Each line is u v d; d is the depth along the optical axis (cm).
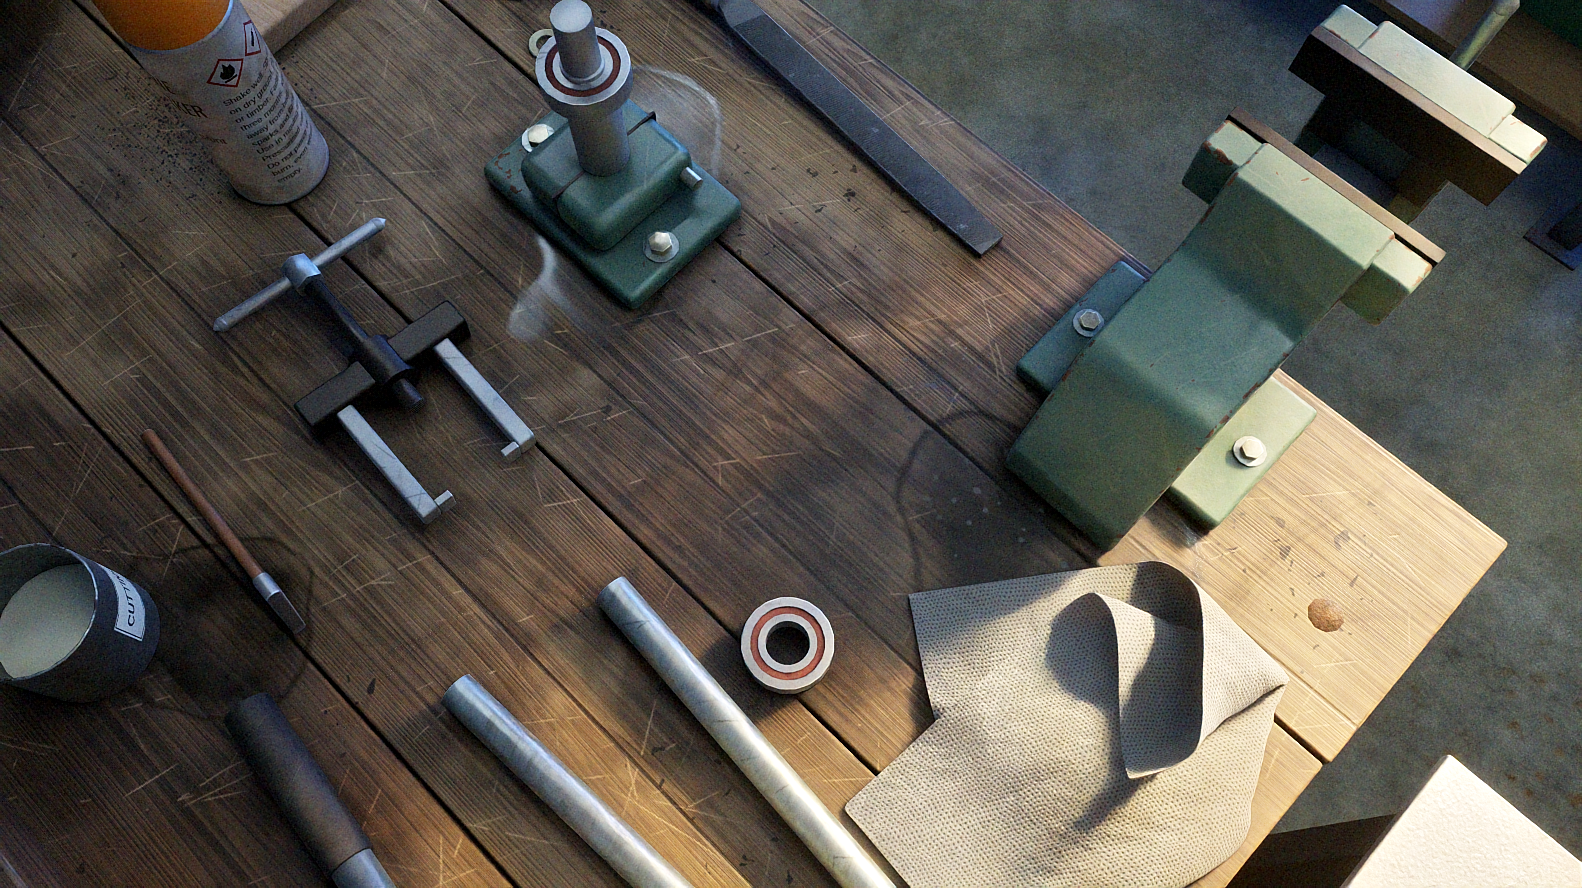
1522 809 154.4
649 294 78.0
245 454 75.3
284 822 68.0
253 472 74.9
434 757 69.0
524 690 70.3
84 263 79.9
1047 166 186.7
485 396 74.4
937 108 83.6
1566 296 178.6
